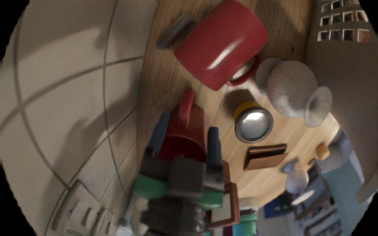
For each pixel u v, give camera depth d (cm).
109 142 16.8
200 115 20.8
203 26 11.4
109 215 15.5
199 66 12.4
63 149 6.9
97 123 12.5
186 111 15.0
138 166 35.7
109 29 9.1
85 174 10.5
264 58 17.9
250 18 9.3
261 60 18.2
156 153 11.9
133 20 11.9
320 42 10.2
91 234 8.3
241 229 29.8
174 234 5.8
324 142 24.4
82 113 9.4
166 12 16.0
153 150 11.4
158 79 21.8
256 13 14.4
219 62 12.1
